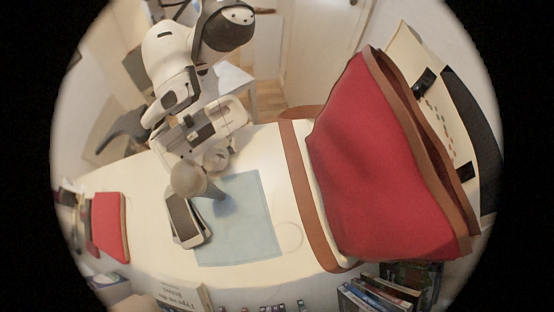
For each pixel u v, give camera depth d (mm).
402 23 68
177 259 189
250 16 117
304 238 244
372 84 113
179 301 108
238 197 272
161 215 229
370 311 66
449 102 57
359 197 144
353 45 319
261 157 314
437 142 74
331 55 472
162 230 213
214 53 159
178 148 195
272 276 203
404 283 95
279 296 179
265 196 278
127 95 815
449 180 57
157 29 76
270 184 289
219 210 256
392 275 141
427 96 97
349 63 138
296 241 241
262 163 308
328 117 190
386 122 107
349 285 169
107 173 232
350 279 193
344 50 379
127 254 134
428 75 77
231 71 682
